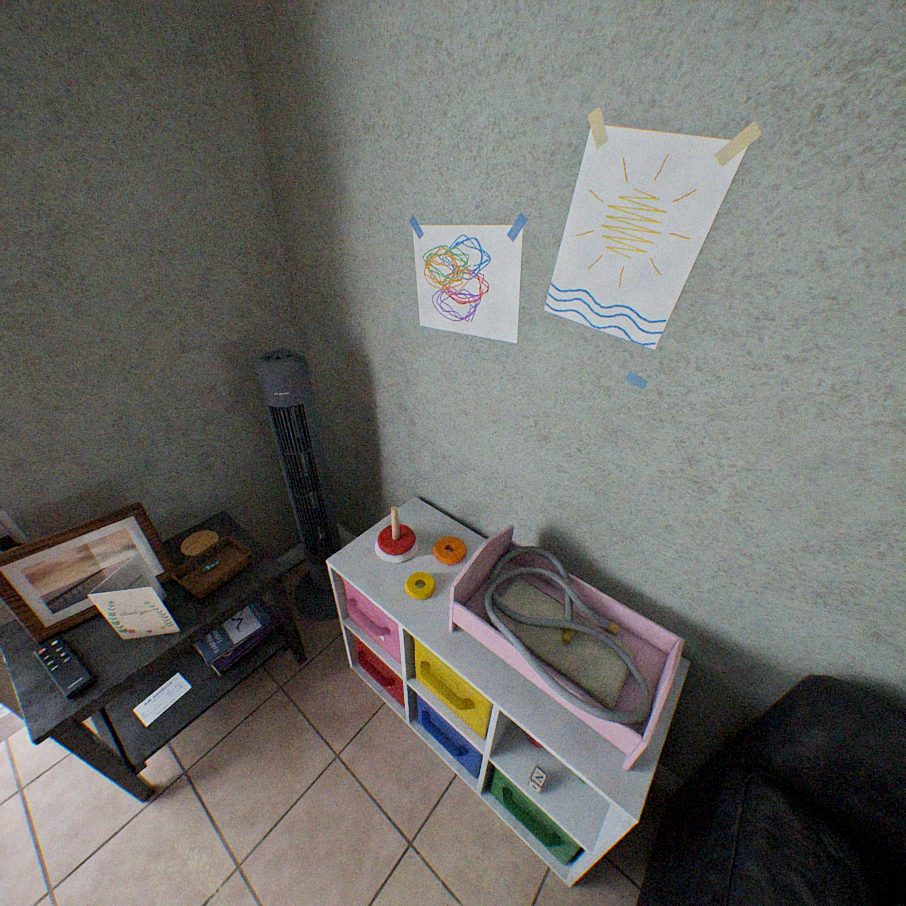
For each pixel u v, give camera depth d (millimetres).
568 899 981
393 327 1060
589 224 658
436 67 704
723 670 871
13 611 900
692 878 709
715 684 901
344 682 1376
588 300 711
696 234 576
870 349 516
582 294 713
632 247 633
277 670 1402
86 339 949
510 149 686
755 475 664
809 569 674
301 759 1194
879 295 491
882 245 472
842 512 611
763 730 747
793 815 636
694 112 524
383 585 1028
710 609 826
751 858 599
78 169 836
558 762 962
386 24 727
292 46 877
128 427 1086
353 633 1225
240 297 1180
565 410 839
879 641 655
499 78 650
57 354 920
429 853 1038
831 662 718
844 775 608
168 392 1129
